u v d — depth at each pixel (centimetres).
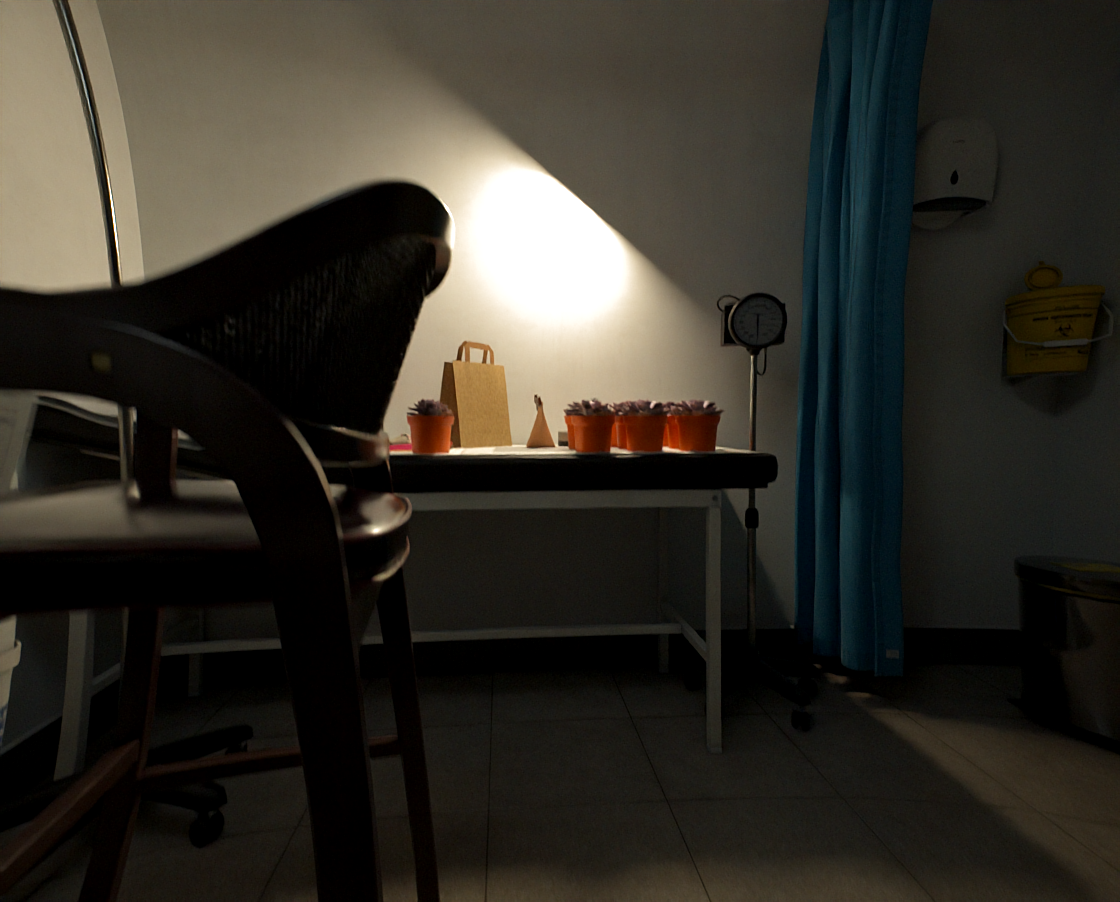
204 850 138.3
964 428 231.4
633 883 124.6
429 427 161.6
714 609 167.7
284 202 208.2
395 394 214.0
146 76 203.8
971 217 227.7
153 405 49.6
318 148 208.3
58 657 171.3
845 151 204.0
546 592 221.7
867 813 147.9
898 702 202.3
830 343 204.6
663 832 138.6
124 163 201.1
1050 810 157.7
